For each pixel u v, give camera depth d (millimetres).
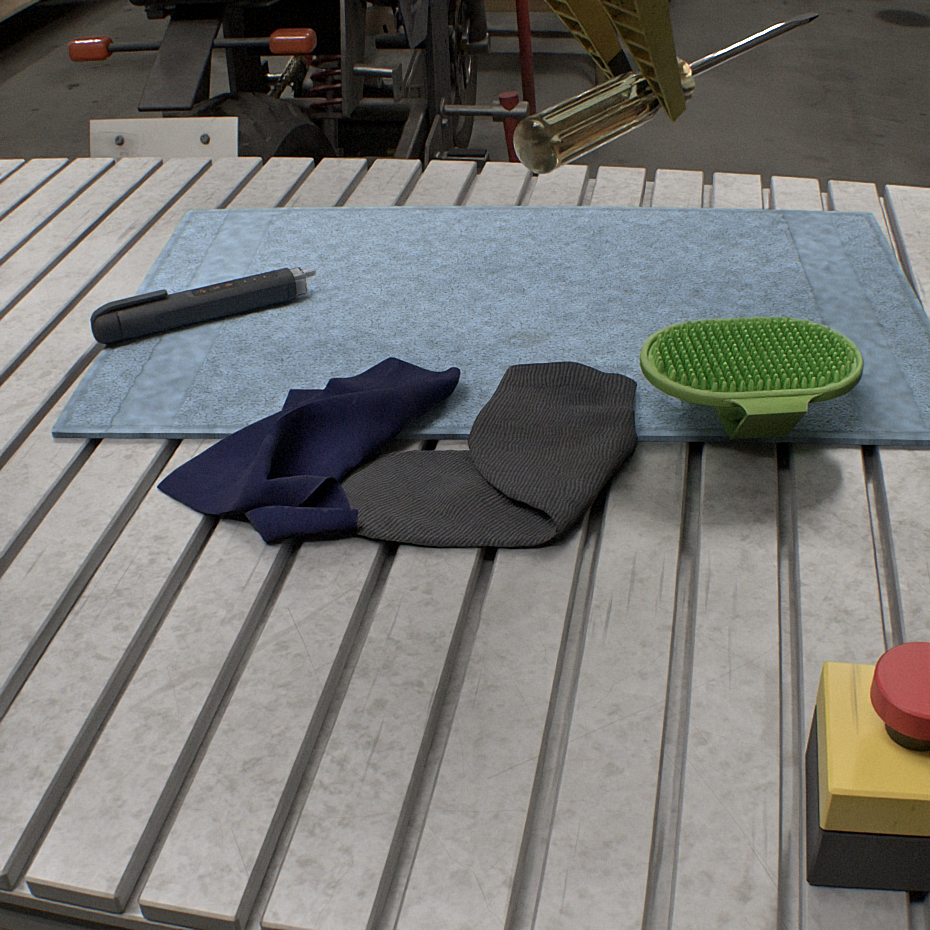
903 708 410
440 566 614
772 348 683
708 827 471
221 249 934
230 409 738
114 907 457
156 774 506
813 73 3830
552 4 672
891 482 656
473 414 722
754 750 503
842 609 573
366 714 532
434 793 493
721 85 3717
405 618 583
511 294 848
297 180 1065
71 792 498
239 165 1099
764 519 634
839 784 416
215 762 511
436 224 954
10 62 4406
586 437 684
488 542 624
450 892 452
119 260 958
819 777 443
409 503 650
